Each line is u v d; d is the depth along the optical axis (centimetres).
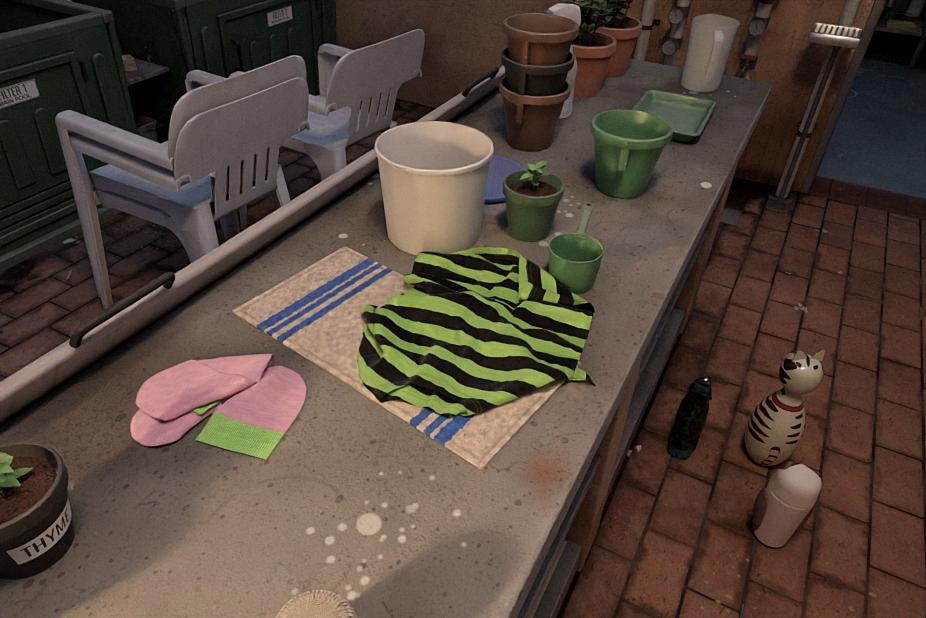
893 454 185.2
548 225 114.4
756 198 301.3
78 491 72.7
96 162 260.7
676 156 145.0
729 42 288.5
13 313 221.4
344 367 88.5
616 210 125.4
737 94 176.2
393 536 69.2
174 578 65.1
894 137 359.4
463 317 94.2
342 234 115.7
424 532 69.7
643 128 130.9
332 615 55.3
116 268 243.3
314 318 96.5
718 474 177.7
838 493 174.1
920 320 233.7
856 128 368.1
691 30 293.0
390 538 69.1
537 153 144.3
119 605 62.9
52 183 247.9
